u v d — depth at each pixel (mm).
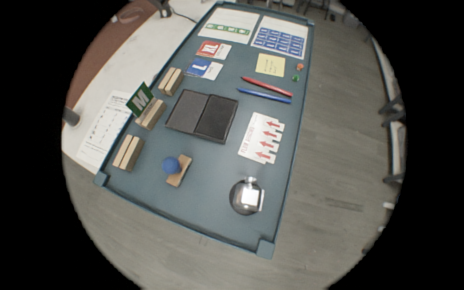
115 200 1078
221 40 450
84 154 433
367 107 1429
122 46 623
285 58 425
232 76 396
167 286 875
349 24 1963
